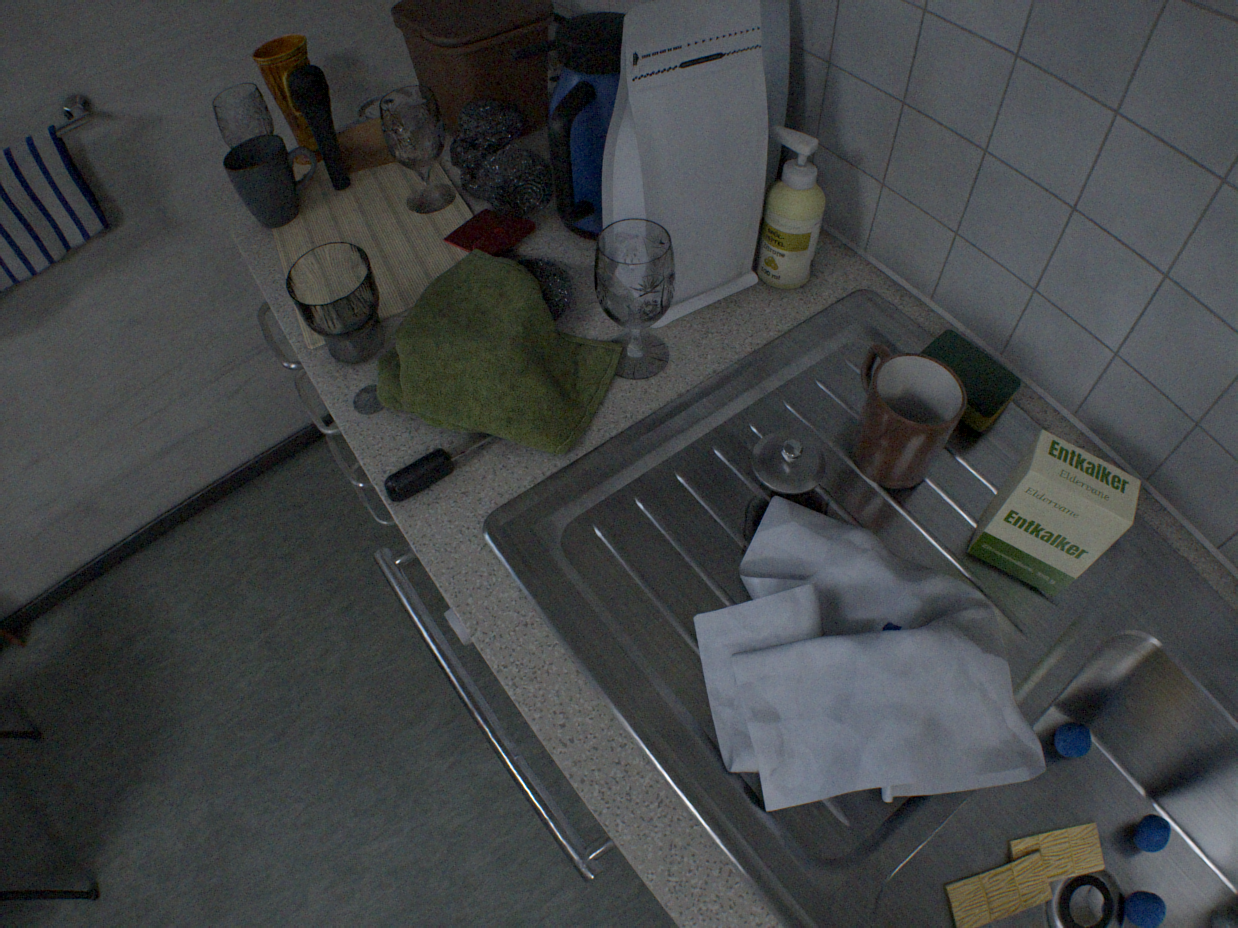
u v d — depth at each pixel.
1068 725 0.628
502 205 0.796
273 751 1.372
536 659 0.554
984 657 0.477
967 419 0.661
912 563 0.591
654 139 0.585
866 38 0.626
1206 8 0.369
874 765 0.446
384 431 0.680
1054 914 0.551
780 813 0.488
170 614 1.543
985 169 0.605
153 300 1.266
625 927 1.191
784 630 0.533
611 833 0.481
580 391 0.695
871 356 0.634
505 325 0.676
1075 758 0.635
